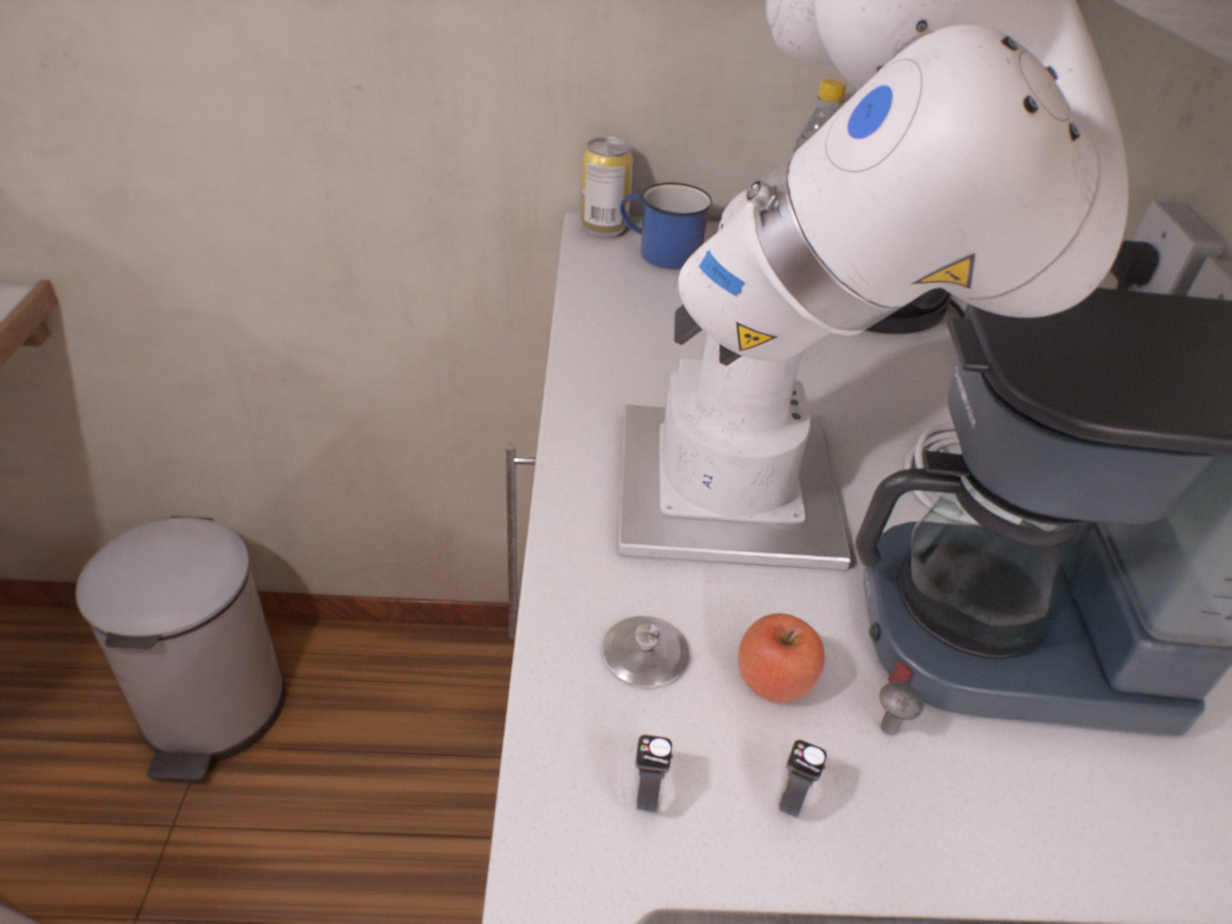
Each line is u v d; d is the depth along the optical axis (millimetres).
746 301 394
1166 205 868
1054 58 382
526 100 1189
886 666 715
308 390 1494
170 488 1637
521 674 701
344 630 1845
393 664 1792
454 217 1296
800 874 599
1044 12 376
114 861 1473
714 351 753
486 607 1835
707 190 1268
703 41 1141
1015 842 626
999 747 681
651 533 803
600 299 1116
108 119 1207
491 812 1578
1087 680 687
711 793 638
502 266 1346
